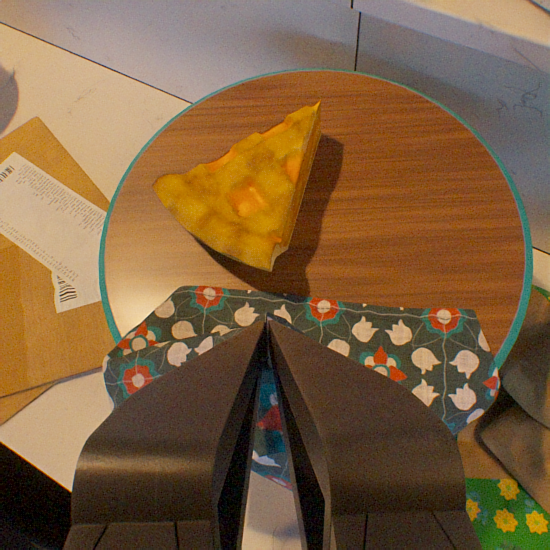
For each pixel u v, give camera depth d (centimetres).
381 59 35.7
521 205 30.2
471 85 33.6
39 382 43.3
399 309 27.8
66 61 59.0
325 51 37.9
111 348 44.0
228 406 8.3
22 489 54.6
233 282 29.4
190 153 33.3
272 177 27.9
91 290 46.2
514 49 28.0
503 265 28.6
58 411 42.9
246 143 28.8
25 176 52.5
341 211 30.7
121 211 31.9
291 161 28.4
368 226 30.2
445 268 28.8
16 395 43.4
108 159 53.0
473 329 26.0
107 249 30.9
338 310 28.1
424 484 6.8
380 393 8.6
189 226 27.3
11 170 52.9
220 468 7.3
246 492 10.9
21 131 54.9
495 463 38.6
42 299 46.2
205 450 6.9
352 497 6.8
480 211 30.0
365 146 32.5
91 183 51.5
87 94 56.8
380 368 26.7
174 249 30.5
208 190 28.0
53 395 43.5
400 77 36.2
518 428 36.5
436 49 32.6
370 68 37.0
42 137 54.4
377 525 6.7
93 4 48.5
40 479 57.9
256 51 42.0
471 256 29.0
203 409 8.1
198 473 6.7
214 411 8.1
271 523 38.4
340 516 6.8
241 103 34.6
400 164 31.7
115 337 28.8
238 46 42.6
